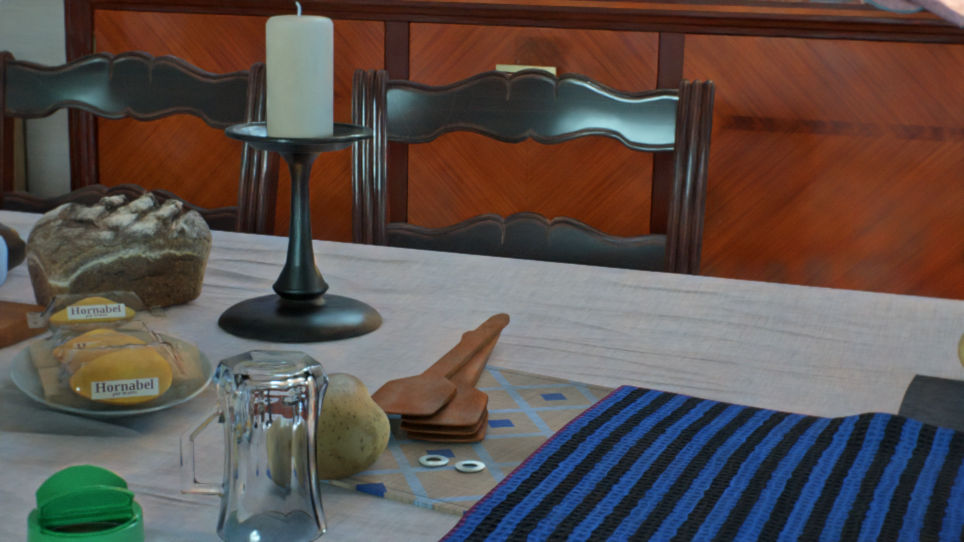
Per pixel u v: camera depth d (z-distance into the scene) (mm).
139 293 1397
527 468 992
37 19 3628
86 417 1098
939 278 2570
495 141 2804
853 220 2594
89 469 879
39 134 3691
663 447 1040
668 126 1847
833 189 2594
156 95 2016
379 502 943
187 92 2001
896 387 1219
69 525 894
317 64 1312
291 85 1310
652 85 2682
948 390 1199
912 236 2570
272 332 1316
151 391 1049
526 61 2753
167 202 1434
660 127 1850
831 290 1451
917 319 1378
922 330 1356
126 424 1084
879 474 995
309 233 1363
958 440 1048
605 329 1377
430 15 2797
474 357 1202
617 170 2734
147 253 1388
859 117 2557
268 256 1595
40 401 1067
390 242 1893
